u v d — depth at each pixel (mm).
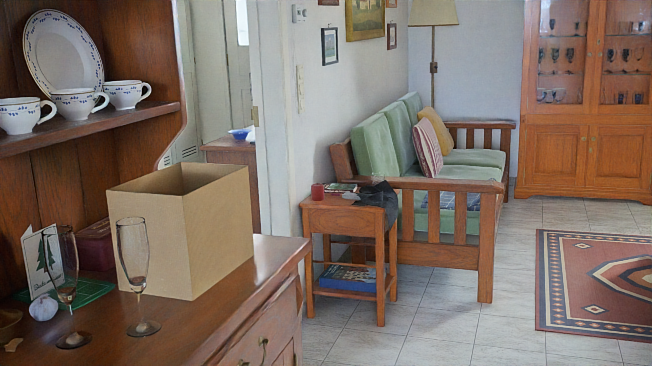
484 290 3130
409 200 3154
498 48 5079
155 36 1464
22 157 1290
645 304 3058
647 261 3578
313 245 3154
